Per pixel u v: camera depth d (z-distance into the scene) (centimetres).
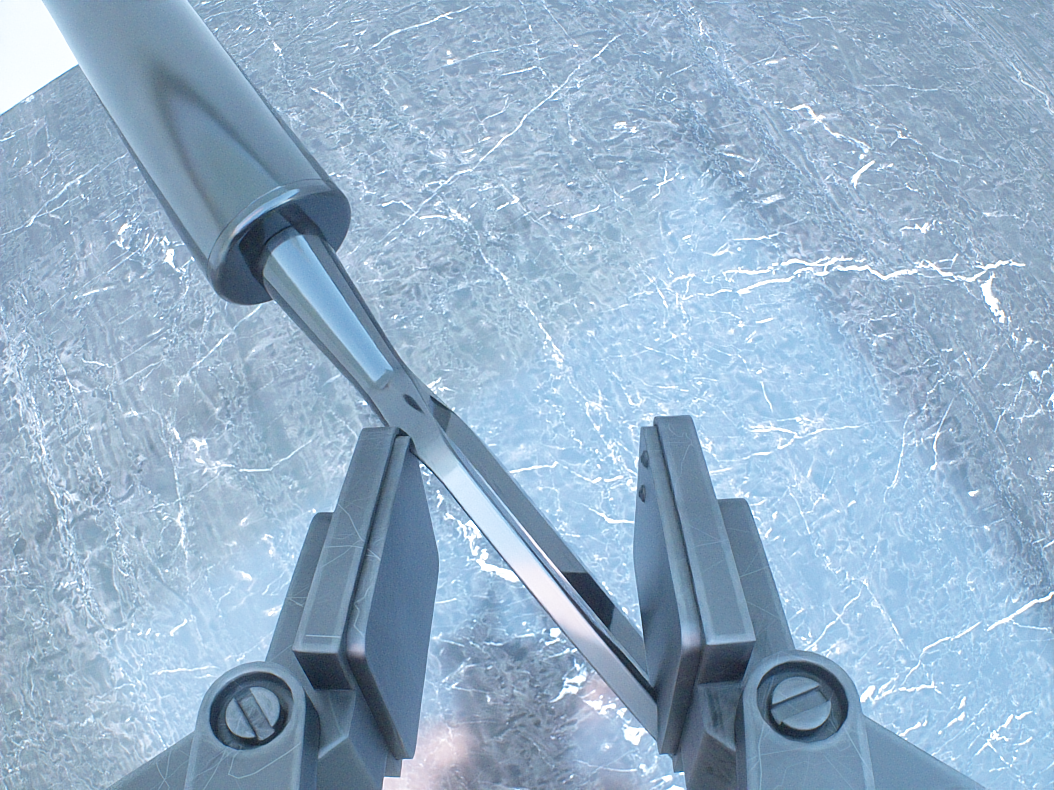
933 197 34.6
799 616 27.6
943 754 25.5
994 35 40.0
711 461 29.6
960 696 26.3
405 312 31.5
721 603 6.6
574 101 35.7
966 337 31.9
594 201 33.6
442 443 9.1
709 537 7.3
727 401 30.5
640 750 25.8
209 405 29.9
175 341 30.9
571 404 30.3
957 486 29.4
